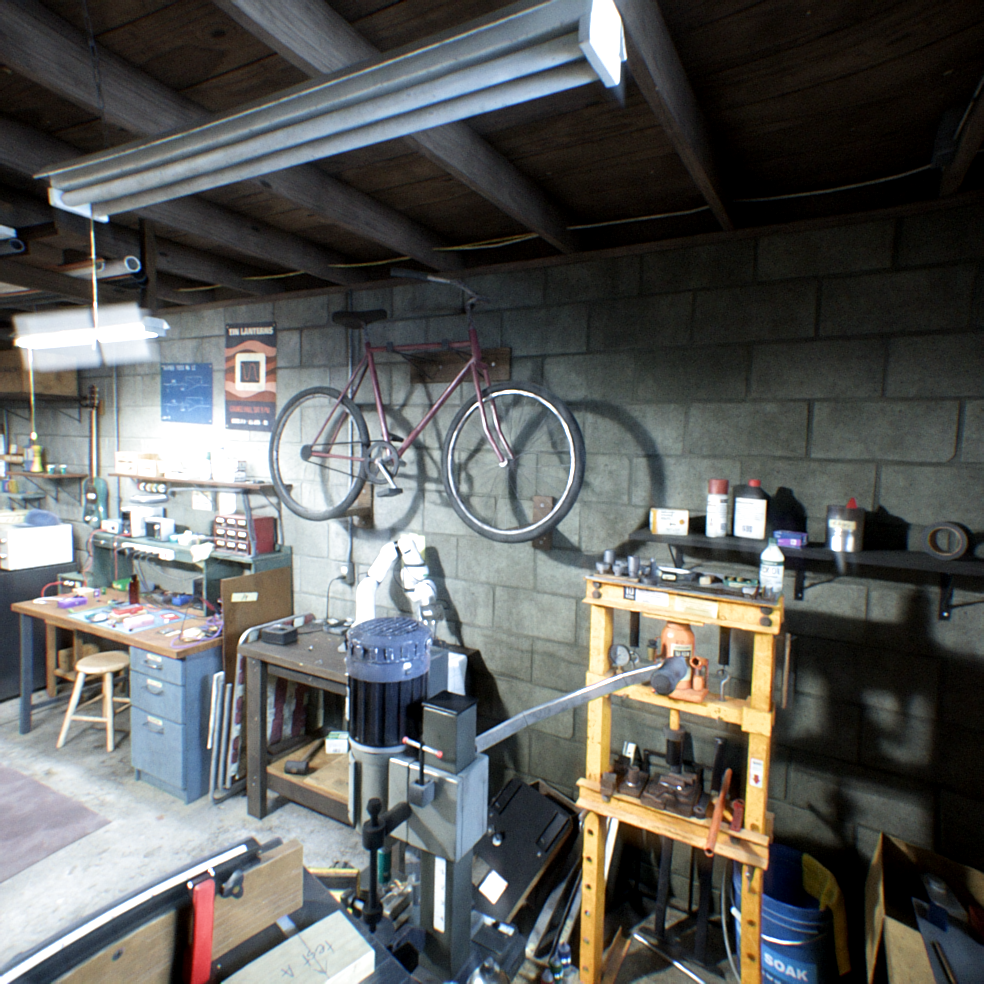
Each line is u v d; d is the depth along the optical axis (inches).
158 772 119.58
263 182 76.05
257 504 139.09
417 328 114.54
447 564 114.24
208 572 134.27
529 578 105.79
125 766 130.30
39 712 155.17
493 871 89.38
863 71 60.85
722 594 67.45
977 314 74.36
